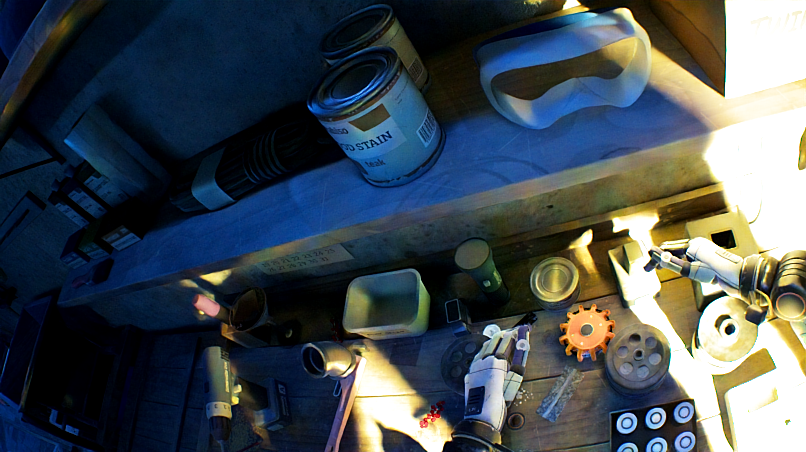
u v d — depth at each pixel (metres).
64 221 0.884
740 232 0.567
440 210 0.363
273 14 0.470
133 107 0.588
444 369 0.709
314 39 0.501
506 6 0.448
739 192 0.632
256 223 0.462
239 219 0.484
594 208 0.738
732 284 0.428
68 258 0.679
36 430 2.887
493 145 0.364
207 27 0.481
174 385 1.222
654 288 0.638
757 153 0.574
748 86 0.252
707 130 0.266
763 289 0.382
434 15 0.467
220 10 0.461
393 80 0.323
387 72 0.328
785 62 0.222
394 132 0.345
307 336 0.991
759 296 0.398
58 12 0.201
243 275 1.020
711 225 0.605
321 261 0.929
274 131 0.466
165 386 1.239
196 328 1.393
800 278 0.333
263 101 0.585
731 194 0.639
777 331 0.498
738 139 0.263
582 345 0.661
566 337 0.683
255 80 0.554
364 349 0.882
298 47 0.511
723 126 0.260
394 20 0.400
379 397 0.816
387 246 0.873
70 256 0.672
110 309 1.374
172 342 1.352
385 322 0.914
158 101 0.581
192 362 1.222
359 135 0.342
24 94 0.354
